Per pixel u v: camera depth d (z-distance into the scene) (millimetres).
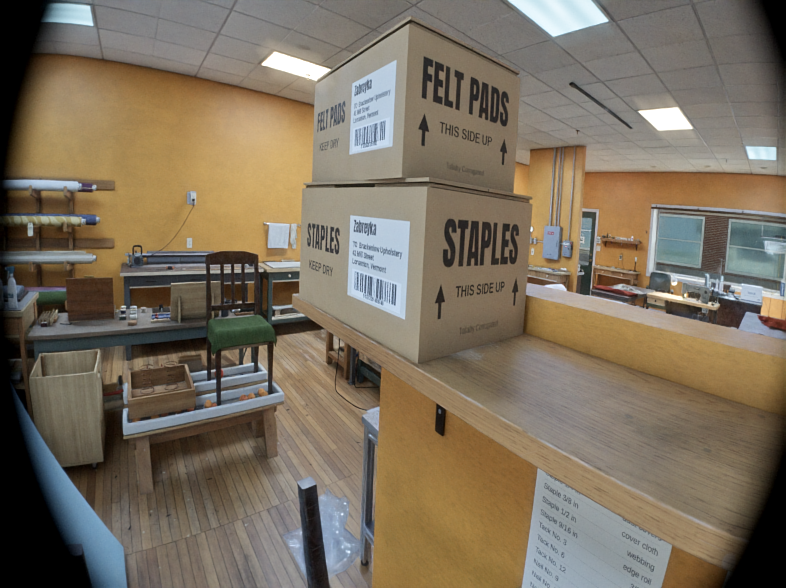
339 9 3090
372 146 508
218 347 2645
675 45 2945
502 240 530
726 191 7752
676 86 3779
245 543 2029
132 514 2044
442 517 761
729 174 7686
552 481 560
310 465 2802
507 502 629
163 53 4081
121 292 4558
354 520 2317
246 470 2649
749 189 7343
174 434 2485
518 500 611
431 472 788
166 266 4418
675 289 8708
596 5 2612
